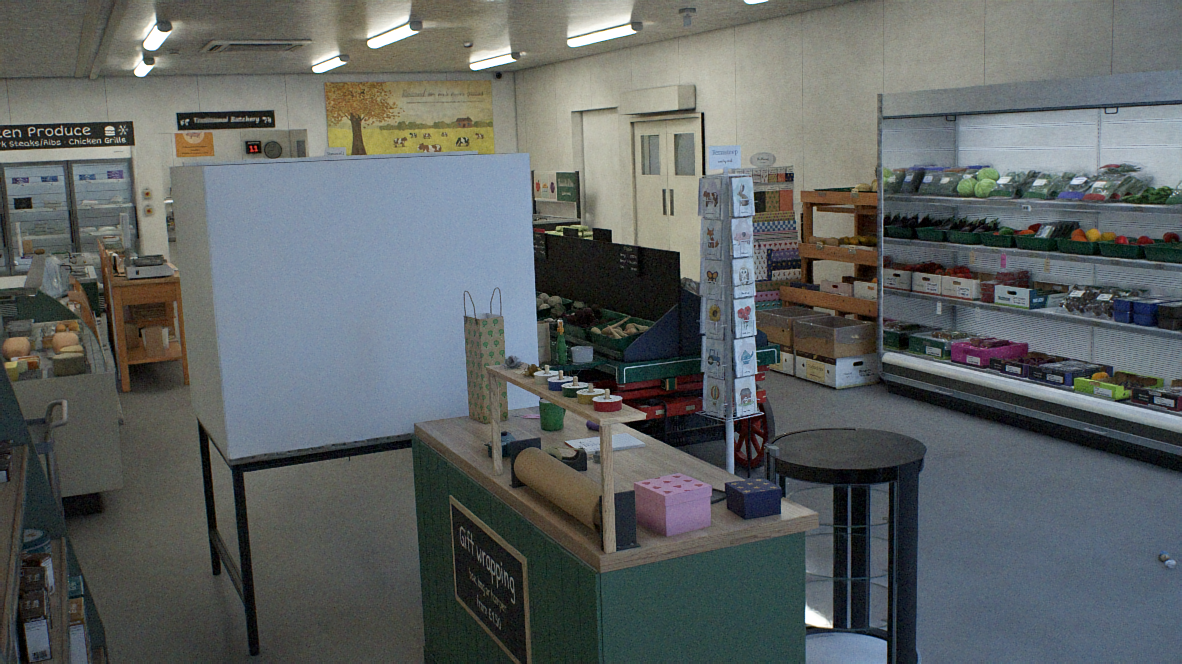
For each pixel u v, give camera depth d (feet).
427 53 43.621
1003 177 23.978
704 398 18.741
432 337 14.281
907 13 29.845
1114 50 24.114
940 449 21.825
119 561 17.319
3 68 42.028
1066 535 16.918
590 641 8.713
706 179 17.962
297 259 13.423
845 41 32.292
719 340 18.197
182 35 33.820
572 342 20.762
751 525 9.044
